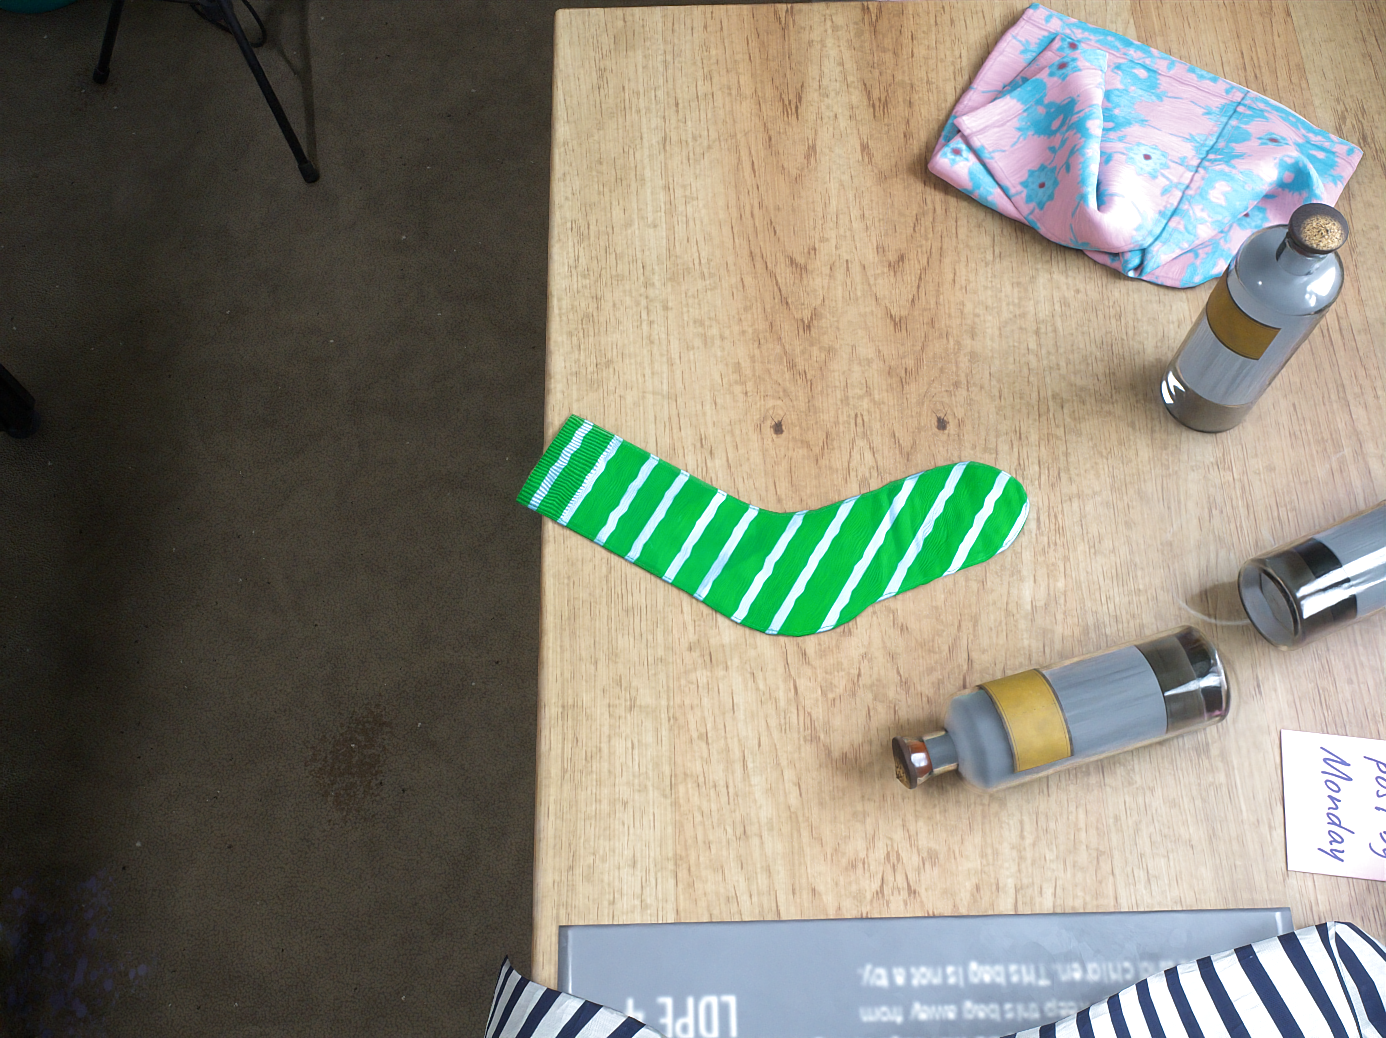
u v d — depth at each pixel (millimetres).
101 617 1575
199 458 1654
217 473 1646
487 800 1489
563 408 829
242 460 1653
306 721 1525
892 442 819
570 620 776
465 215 1789
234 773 1503
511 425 1668
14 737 1521
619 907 714
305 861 1465
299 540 1611
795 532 794
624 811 734
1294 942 683
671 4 1926
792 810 733
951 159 877
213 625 1570
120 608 1580
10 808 1490
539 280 1749
